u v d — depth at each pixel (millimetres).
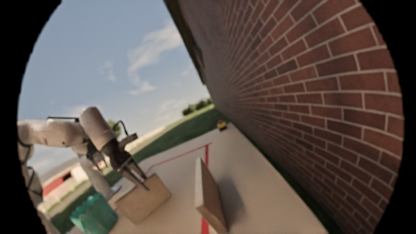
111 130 248
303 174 680
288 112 674
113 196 454
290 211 135
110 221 216
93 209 182
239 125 2980
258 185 237
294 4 205
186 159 613
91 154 310
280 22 340
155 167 694
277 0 255
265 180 241
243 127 2550
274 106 839
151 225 216
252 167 313
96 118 211
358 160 191
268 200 184
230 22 760
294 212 128
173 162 651
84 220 132
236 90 1778
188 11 1889
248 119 1838
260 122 1330
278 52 491
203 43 2417
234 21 695
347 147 253
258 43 615
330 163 374
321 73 295
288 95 599
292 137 727
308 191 629
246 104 1594
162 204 300
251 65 890
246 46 784
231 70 1517
